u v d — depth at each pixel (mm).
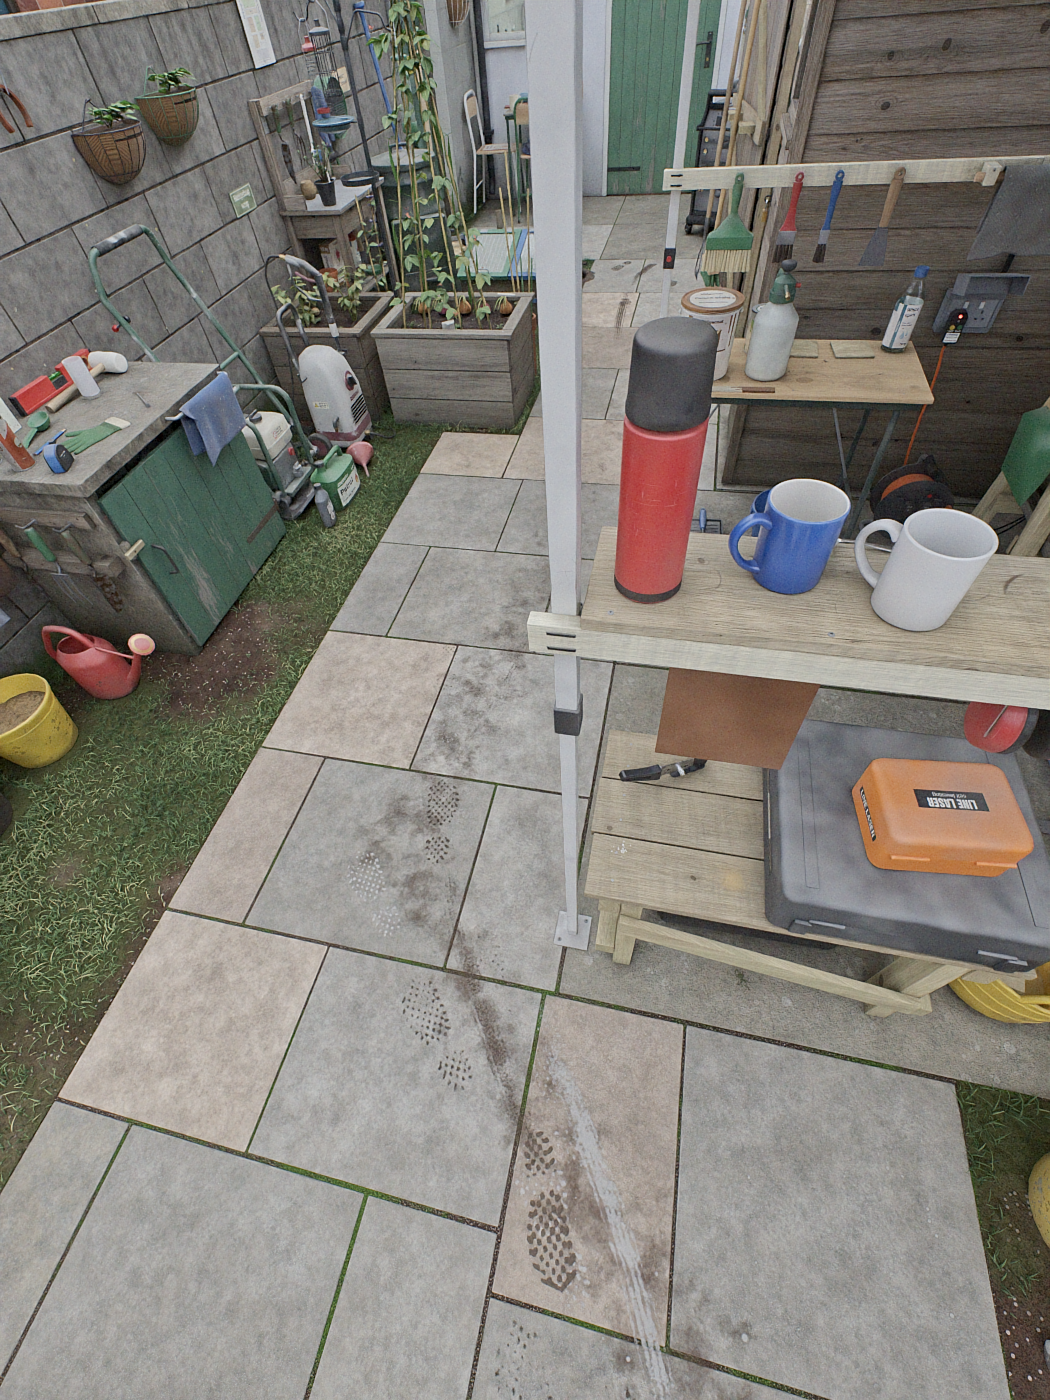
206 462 2275
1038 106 1757
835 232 2073
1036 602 640
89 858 1871
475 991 1559
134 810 1947
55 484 1798
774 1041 1445
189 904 1756
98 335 2366
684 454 541
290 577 2636
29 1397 1163
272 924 1704
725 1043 1448
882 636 626
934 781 1046
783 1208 1257
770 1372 1117
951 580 568
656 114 5549
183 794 1995
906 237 2040
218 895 1767
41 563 2048
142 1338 1202
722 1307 1174
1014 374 2275
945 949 1069
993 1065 1384
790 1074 1400
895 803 1025
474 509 2881
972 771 1053
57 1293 1253
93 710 2255
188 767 2053
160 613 2218
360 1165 1351
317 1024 1536
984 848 973
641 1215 1266
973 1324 1137
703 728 845
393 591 2552
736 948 1294
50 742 2054
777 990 1510
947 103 1790
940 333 2226
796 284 1788
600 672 2195
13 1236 1315
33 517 1927
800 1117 1349
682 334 487
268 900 1749
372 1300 1214
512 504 2888
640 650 695
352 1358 1166
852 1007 1476
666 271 2070
